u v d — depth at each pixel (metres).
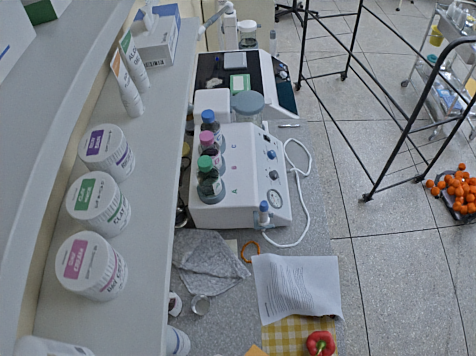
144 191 0.497
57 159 0.178
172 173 0.515
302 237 0.952
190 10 1.888
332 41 3.115
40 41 0.244
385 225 1.882
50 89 0.195
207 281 0.889
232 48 1.815
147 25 0.674
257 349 0.769
